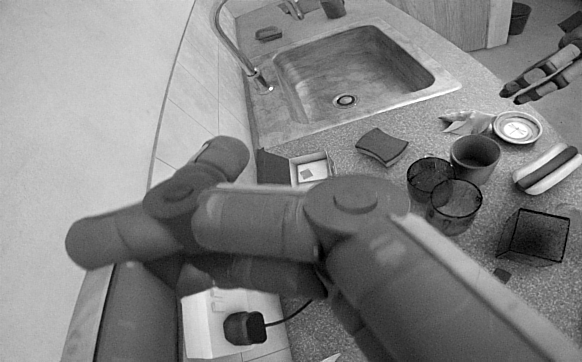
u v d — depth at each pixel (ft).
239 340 0.835
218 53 2.588
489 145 1.332
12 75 0.622
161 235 0.172
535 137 1.403
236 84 2.698
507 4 4.440
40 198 0.614
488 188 1.441
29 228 0.554
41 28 0.751
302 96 3.311
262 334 0.899
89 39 0.987
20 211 0.549
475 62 1.959
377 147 1.783
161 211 0.170
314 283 0.196
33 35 0.715
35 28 0.726
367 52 3.162
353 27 2.851
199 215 0.168
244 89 2.888
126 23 1.294
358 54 3.185
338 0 2.890
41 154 0.661
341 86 3.163
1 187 0.523
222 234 0.164
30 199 0.586
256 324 0.901
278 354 1.228
